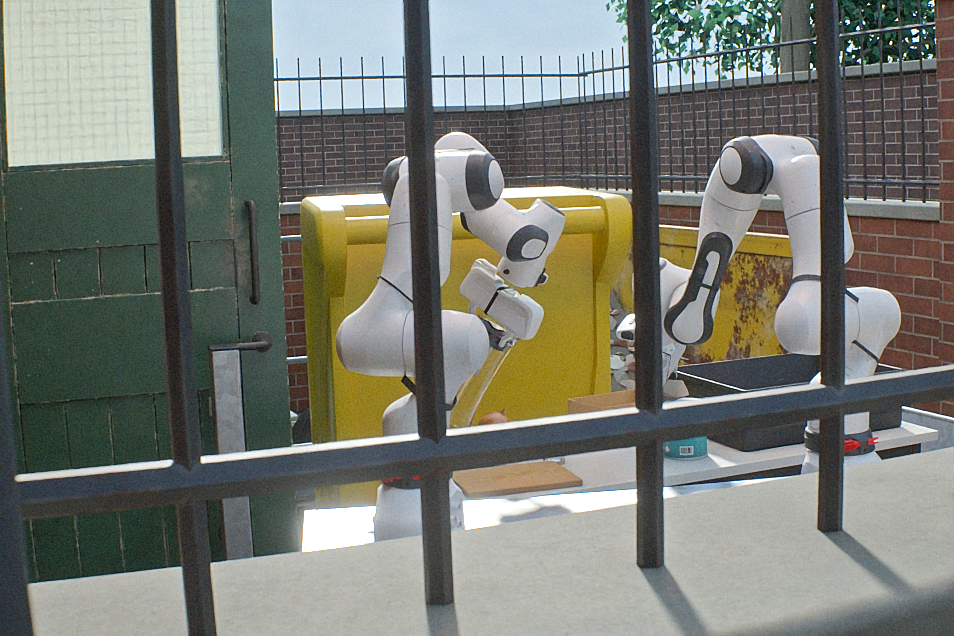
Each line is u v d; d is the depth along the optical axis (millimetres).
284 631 609
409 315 2063
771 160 2228
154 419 2837
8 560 227
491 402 3399
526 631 602
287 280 7027
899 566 664
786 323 2112
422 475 638
